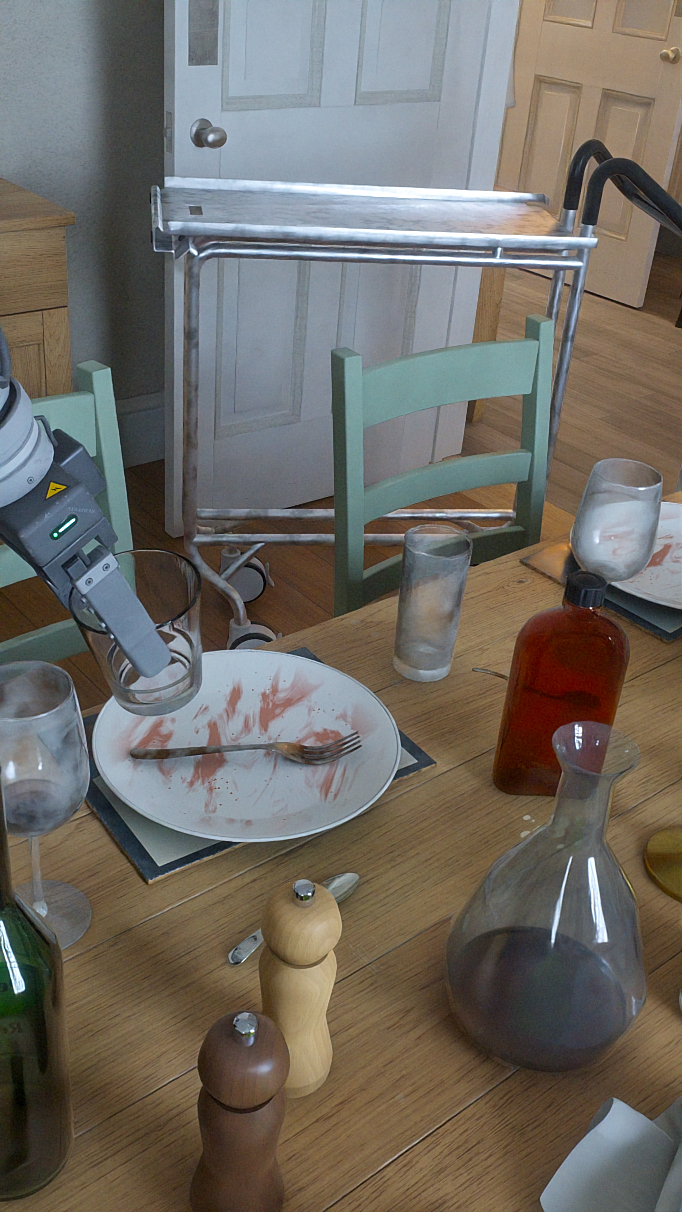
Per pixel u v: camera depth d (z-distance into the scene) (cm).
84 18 268.3
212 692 112.2
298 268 281.9
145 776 100.9
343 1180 72.5
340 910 91.4
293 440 304.1
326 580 285.1
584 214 217.8
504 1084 79.2
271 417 297.8
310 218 214.7
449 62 279.2
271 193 229.1
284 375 293.7
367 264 292.8
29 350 250.1
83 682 242.6
